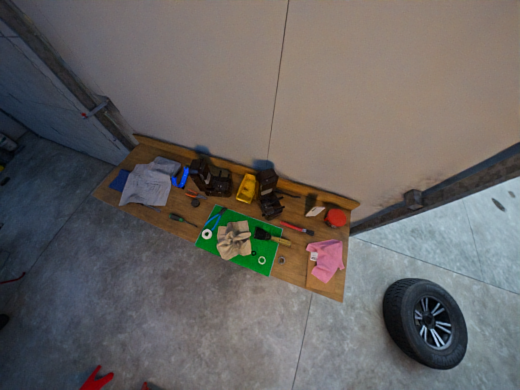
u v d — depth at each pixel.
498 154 0.402
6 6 0.471
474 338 1.275
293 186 0.993
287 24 0.365
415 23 0.274
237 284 1.547
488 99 0.315
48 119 1.523
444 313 1.246
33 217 1.820
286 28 0.374
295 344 1.316
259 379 1.194
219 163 1.080
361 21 0.310
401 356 1.249
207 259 1.655
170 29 0.459
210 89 0.622
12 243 1.638
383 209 0.897
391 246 1.741
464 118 0.376
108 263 1.599
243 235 0.881
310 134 0.645
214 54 0.493
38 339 1.212
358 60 0.378
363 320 1.400
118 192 1.028
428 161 0.535
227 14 0.384
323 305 1.465
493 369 1.147
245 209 0.984
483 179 0.425
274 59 0.450
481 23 0.229
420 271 1.606
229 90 0.598
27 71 0.815
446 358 1.043
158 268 1.597
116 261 1.613
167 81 0.654
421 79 0.353
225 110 0.694
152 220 0.937
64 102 1.036
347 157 0.675
